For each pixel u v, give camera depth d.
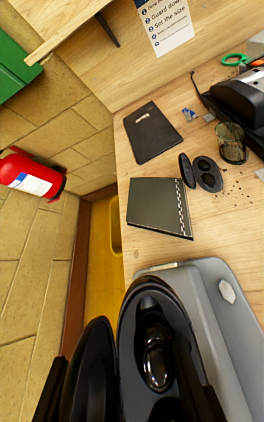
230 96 0.254
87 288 0.870
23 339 0.587
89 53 0.459
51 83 0.534
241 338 0.149
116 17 0.405
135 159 0.394
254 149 0.251
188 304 0.150
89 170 0.960
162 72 0.530
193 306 0.148
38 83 0.529
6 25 0.407
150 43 0.460
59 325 0.701
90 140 0.765
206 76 0.467
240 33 0.470
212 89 0.310
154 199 0.284
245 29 0.463
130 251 0.260
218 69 0.459
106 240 0.996
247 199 0.225
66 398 0.051
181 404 0.059
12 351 0.551
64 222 0.981
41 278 0.731
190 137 0.350
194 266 0.189
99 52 0.460
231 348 0.148
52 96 0.570
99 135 0.747
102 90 0.551
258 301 0.164
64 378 0.056
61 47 0.439
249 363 0.139
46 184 0.732
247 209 0.217
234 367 0.141
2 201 0.750
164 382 0.062
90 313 0.788
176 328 0.074
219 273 0.184
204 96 0.352
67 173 0.960
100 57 0.471
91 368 0.067
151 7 0.398
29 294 0.666
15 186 0.649
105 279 0.853
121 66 0.498
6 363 0.527
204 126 0.350
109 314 0.746
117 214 0.826
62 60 0.485
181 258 0.220
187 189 0.278
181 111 0.423
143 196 0.299
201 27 0.445
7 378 0.514
